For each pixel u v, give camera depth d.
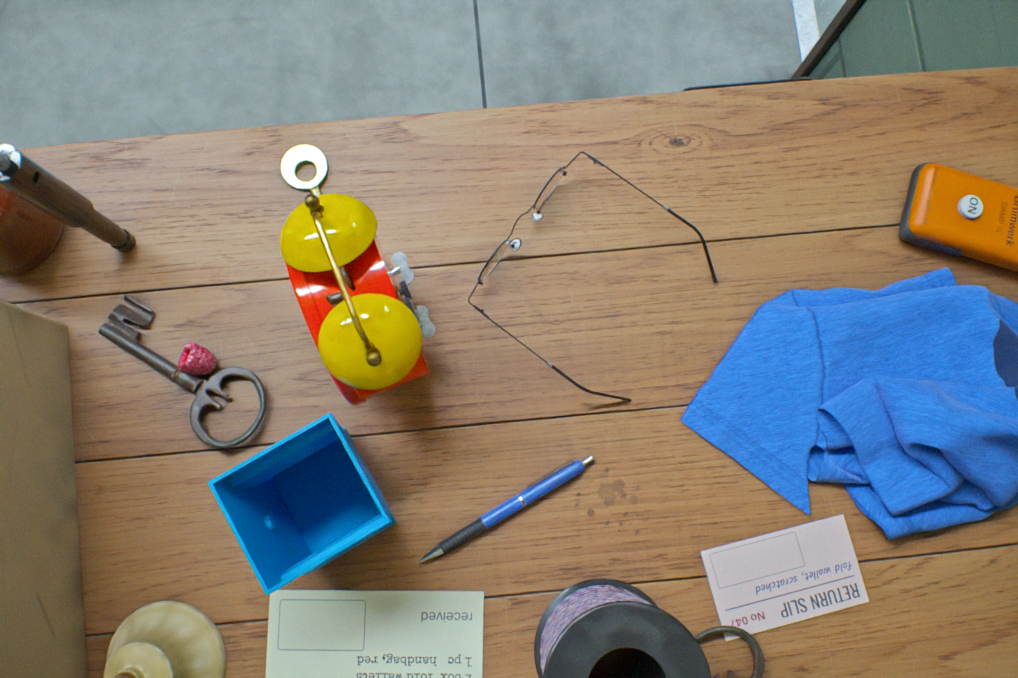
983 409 0.599
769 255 0.653
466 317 0.644
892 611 0.614
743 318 0.646
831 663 0.609
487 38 1.599
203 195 0.657
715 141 0.667
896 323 0.625
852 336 0.622
